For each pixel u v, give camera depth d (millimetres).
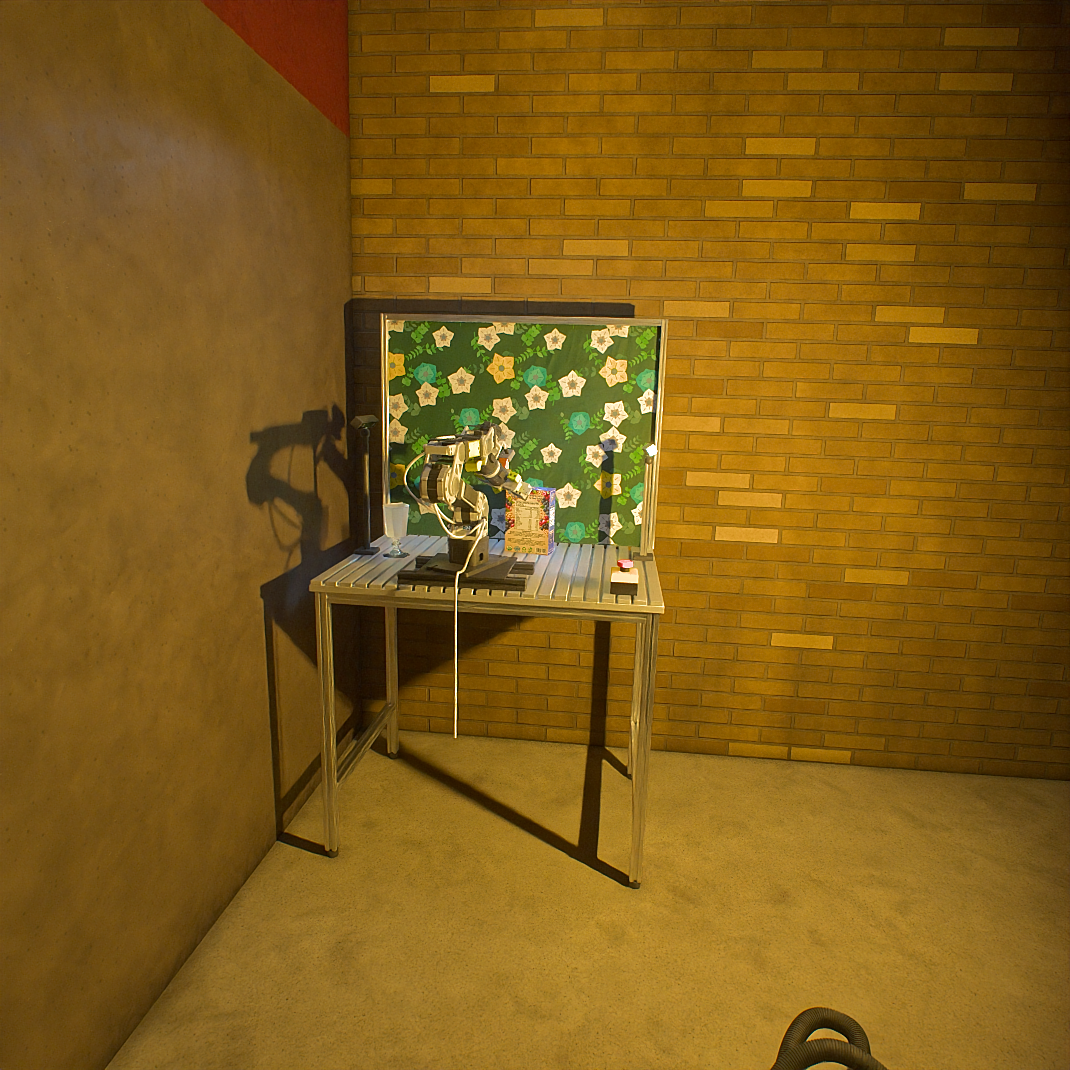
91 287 1212
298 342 2018
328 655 1848
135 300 1326
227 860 1764
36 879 1152
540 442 2266
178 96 1415
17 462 1079
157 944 1489
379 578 1835
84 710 1247
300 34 1919
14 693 1094
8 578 1073
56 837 1193
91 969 1290
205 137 1516
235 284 1670
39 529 1128
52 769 1178
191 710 1579
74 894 1240
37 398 1110
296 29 1895
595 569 1995
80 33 1150
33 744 1136
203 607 1608
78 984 1257
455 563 1825
